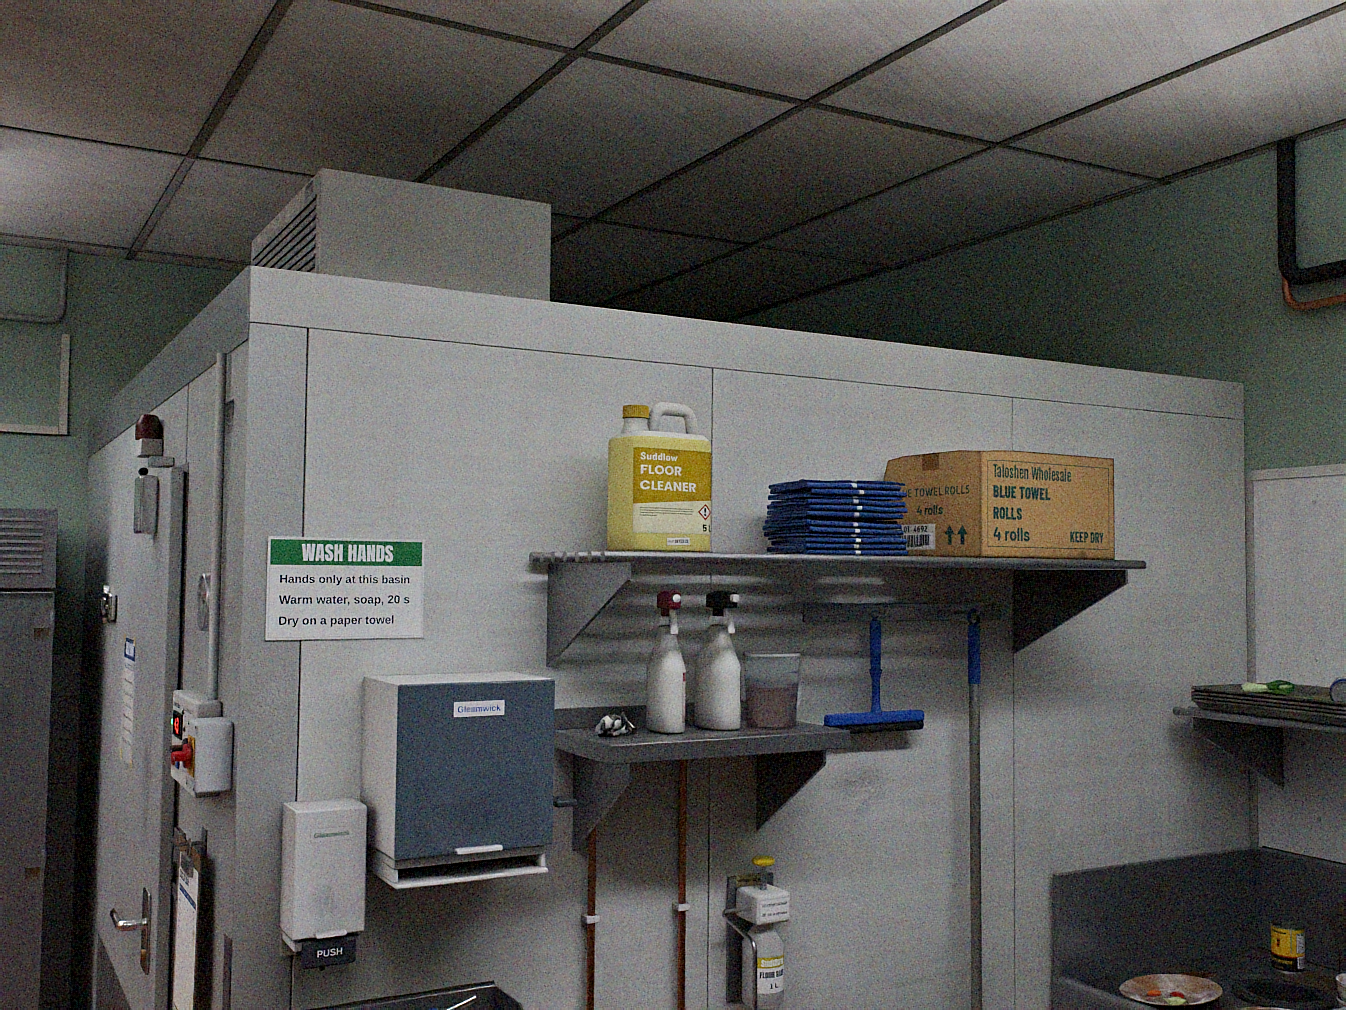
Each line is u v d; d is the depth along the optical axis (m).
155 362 3.275
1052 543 2.744
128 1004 3.053
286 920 2.213
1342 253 3.327
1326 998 2.991
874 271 4.914
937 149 3.518
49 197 4.060
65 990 4.659
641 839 2.616
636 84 3.071
